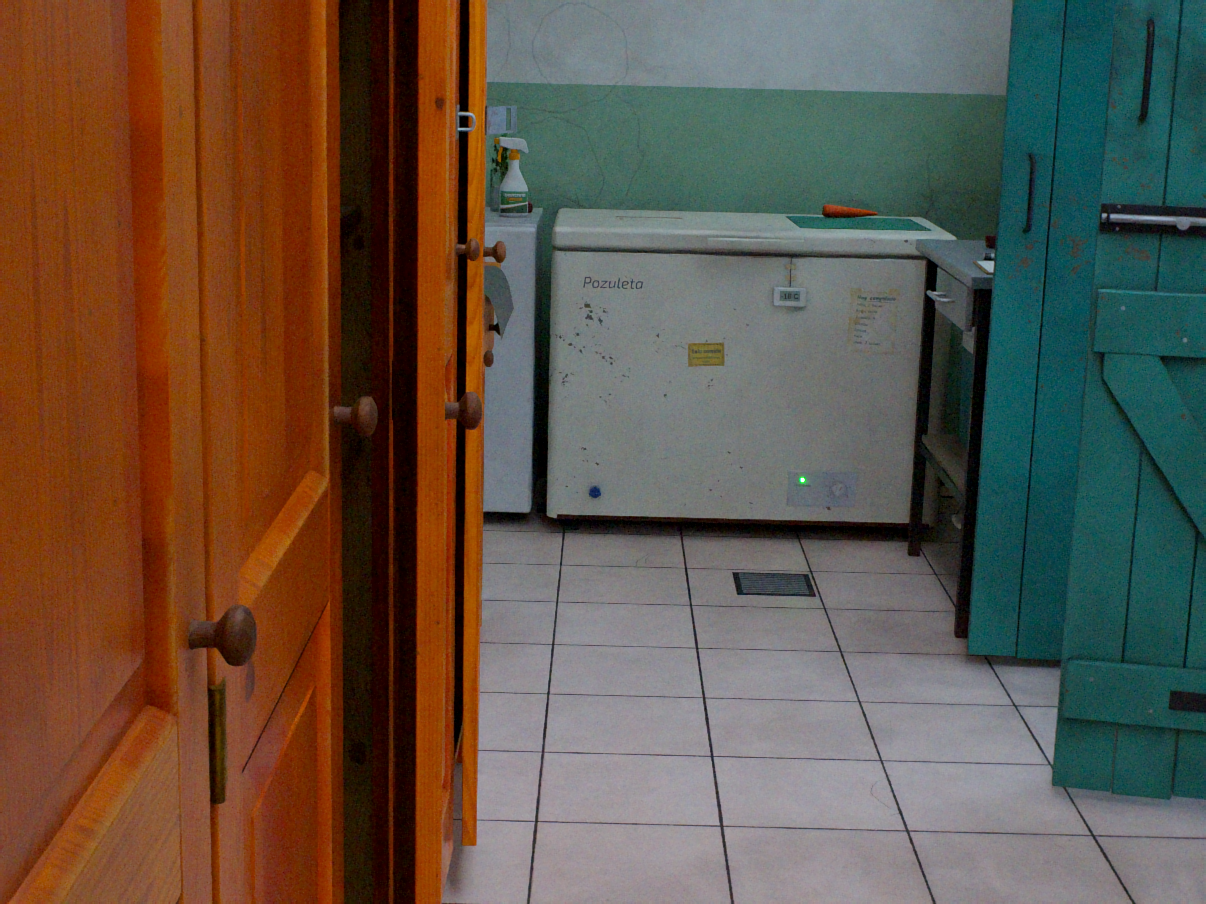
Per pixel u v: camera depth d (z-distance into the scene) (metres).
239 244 1.146
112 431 0.851
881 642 4.366
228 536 1.105
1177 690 3.375
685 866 3.160
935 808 3.426
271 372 1.254
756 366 5.132
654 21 5.626
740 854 3.212
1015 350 4.059
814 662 4.213
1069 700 3.422
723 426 5.169
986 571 4.169
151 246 0.924
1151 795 3.449
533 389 5.242
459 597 3.493
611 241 5.056
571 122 5.692
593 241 5.056
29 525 0.730
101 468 0.833
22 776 0.729
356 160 2.124
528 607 4.564
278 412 1.286
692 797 3.448
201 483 1.027
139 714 0.956
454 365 2.752
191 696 1.015
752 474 5.198
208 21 1.015
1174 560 3.351
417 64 1.524
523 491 5.285
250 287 1.173
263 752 1.296
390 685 2.247
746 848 3.237
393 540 2.170
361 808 2.294
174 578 0.969
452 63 2.628
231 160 1.127
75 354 0.788
